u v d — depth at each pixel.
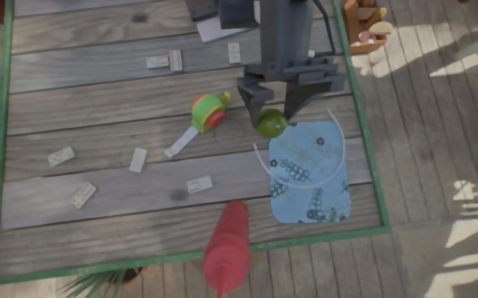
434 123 1.098
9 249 0.316
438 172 1.055
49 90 0.360
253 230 0.319
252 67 0.194
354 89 0.347
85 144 0.342
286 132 0.341
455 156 1.068
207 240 0.317
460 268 0.982
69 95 0.357
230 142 0.341
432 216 1.020
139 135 0.344
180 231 0.319
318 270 0.982
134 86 0.359
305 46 0.161
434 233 1.008
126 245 0.316
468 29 1.192
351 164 0.334
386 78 1.141
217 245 0.158
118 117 0.350
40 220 0.322
